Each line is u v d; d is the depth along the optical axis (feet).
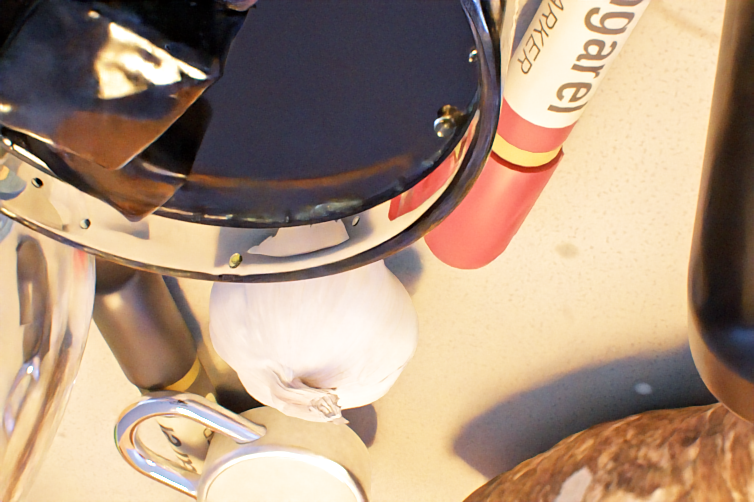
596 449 1.474
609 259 1.424
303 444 1.584
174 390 1.580
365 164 0.794
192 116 0.794
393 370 1.424
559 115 1.224
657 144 1.313
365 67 0.747
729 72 0.922
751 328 0.811
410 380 1.612
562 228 1.408
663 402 1.554
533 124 1.233
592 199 1.374
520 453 1.663
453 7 0.710
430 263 1.477
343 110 0.770
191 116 0.794
